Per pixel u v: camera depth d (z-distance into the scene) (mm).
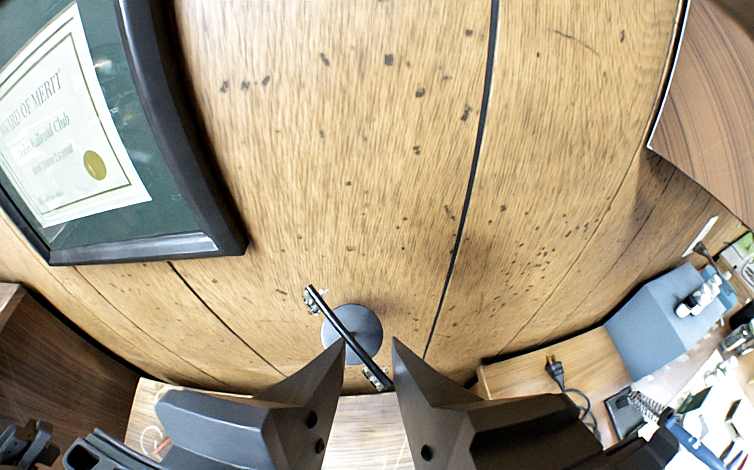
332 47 87
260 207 137
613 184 154
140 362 346
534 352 382
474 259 192
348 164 126
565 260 216
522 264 207
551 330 370
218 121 100
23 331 126
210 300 196
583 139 126
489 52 94
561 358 363
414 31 86
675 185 164
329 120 109
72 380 191
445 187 142
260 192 130
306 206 141
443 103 109
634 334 308
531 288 242
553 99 108
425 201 148
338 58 91
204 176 106
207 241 132
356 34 85
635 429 206
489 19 82
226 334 243
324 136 114
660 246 250
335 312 189
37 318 158
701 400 163
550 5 75
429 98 107
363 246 167
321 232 155
